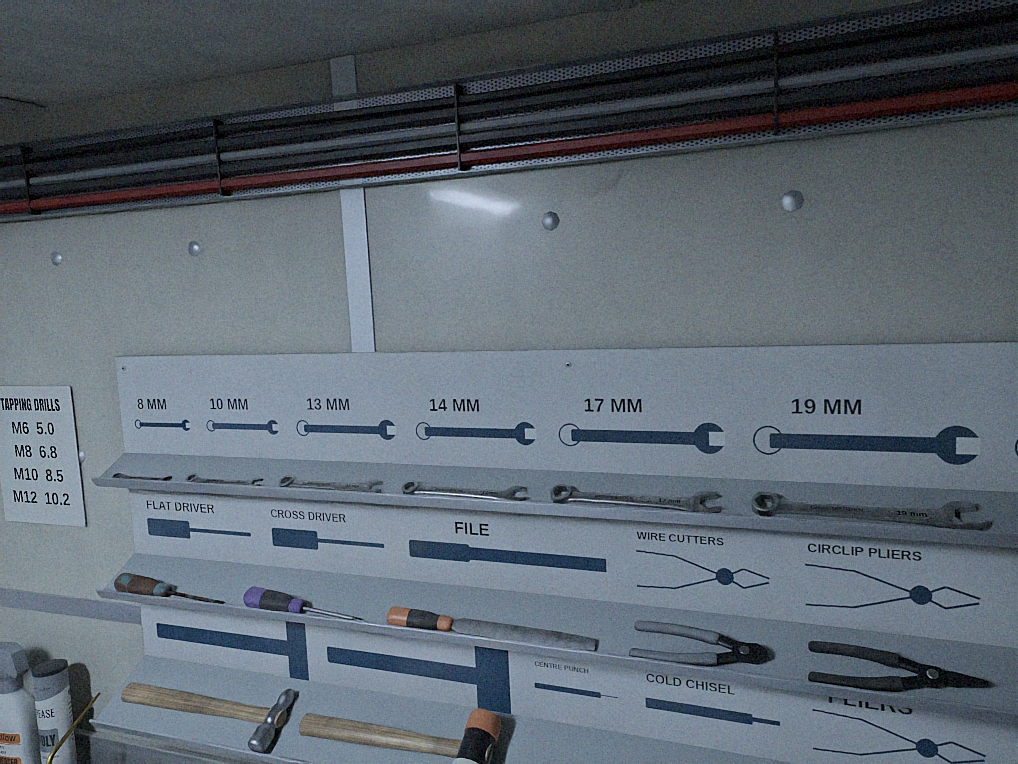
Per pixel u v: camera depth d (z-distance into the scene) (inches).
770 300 36.81
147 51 41.23
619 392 39.43
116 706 50.96
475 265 42.04
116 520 54.19
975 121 33.02
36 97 49.44
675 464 38.86
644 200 38.34
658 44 36.10
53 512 55.97
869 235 34.97
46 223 52.96
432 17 37.80
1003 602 34.42
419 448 44.08
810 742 38.22
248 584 48.18
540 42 39.22
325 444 46.38
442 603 43.49
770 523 35.01
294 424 47.02
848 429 35.75
